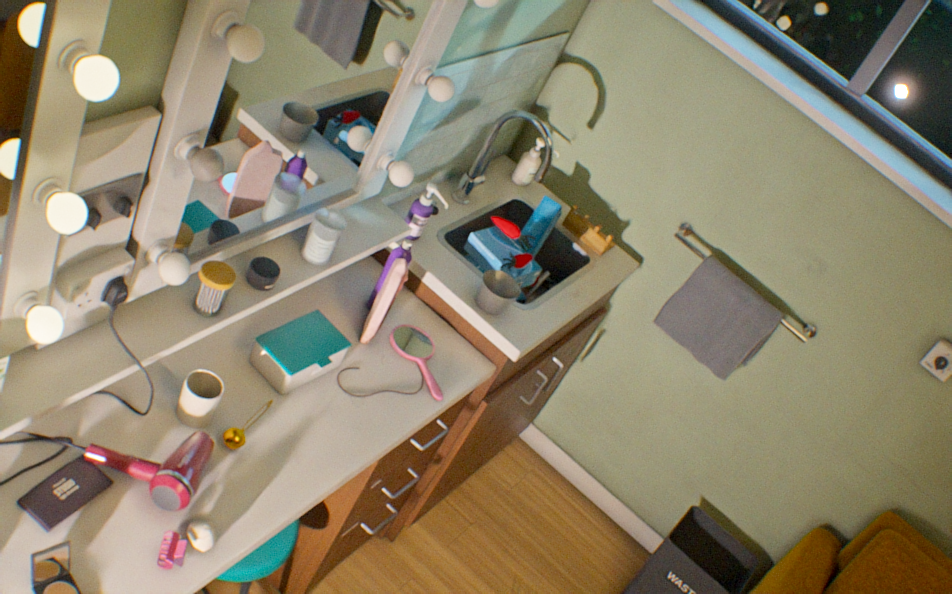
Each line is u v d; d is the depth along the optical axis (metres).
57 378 1.782
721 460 3.161
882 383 2.777
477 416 2.660
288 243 2.325
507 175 3.097
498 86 2.773
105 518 1.795
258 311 2.354
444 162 2.836
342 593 2.817
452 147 2.809
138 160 1.683
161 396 2.055
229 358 2.211
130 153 1.652
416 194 2.821
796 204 2.757
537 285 2.955
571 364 3.368
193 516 1.881
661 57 2.840
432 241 2.692
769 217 2.815
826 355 2.849
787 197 2.765
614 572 3.293
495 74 2.701
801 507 3.051
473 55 2.536
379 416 2.273
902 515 2.865
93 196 1.633
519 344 2.530
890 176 2.563
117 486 1.855
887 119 2.679
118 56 1.515
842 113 2.691
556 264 3.025
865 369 2.794
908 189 2.547
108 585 1.702
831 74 2.739
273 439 2.099
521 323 2.595
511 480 3.412
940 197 2.556
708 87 2.791
